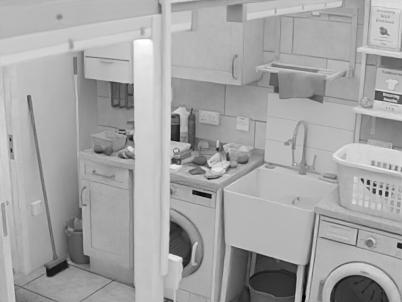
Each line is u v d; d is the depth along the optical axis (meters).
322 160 3.744
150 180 1.926
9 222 4.512
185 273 3.938
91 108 4.706
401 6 3.003
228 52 3.598
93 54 4.236
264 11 2.271
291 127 3.805
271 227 3.466
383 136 3.444
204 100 4.148
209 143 4.221
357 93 3.461
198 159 3.832
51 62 4.254
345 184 3.121
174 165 3.818
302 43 3.573
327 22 3.426
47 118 4.360
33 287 4.395
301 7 2.546
